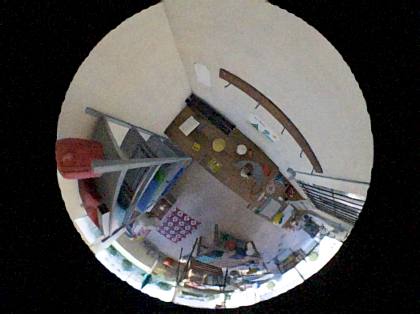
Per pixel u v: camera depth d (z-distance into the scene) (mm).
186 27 173
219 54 315
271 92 348
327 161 298
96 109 211
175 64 496
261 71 282
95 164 122
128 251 917
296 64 142
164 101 738
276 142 678
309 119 279
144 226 1292
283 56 152
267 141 782
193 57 417
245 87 421
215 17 96
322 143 281
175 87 712
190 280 928
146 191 829
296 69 159
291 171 772
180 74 626
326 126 208
